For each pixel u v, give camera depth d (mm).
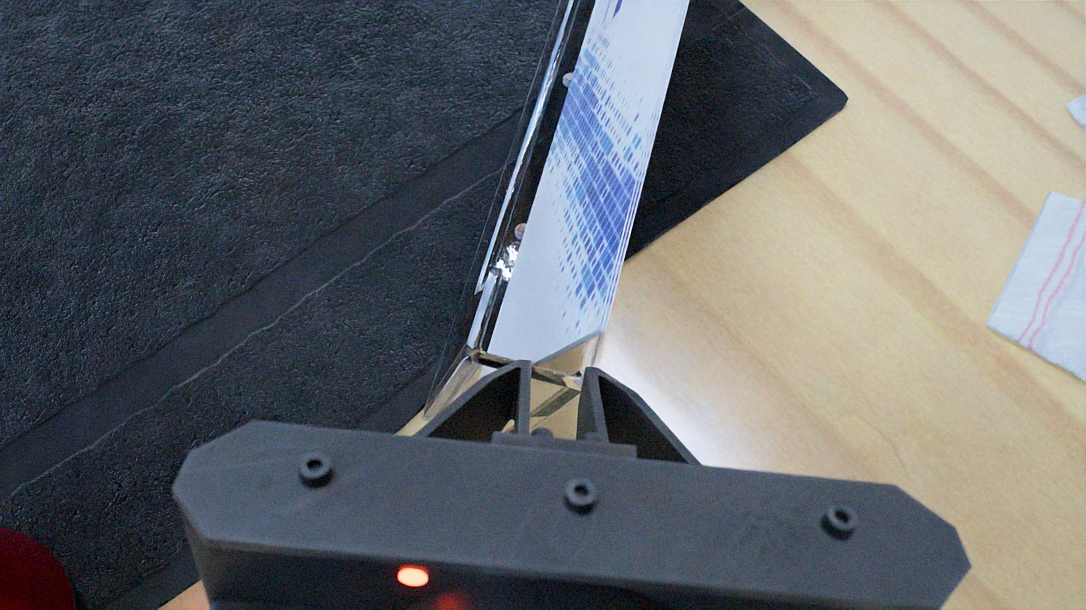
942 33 358
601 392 187
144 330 296
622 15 296
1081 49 356
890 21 360
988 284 312
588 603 120
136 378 289
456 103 336
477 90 338
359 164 324
